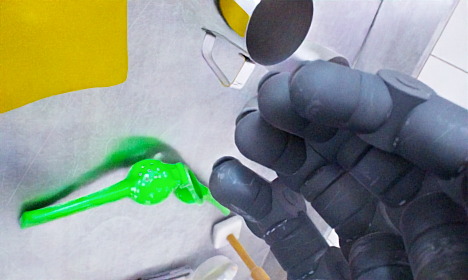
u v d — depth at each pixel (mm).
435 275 110
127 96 420
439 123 114
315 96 118
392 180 144
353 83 119
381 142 127
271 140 172
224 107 517
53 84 354
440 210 126
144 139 470
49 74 346
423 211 130
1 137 366
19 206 423
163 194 455
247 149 174
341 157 158
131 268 612
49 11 316
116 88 407
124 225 541
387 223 161
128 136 453
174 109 469
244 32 318
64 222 475
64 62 348
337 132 156
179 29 409
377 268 147
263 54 377
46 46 331
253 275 620
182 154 524
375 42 596
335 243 730
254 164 637
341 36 571
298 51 443
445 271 108
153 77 425
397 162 144
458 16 509
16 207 422
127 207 523
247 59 355
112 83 386
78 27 337
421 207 132
